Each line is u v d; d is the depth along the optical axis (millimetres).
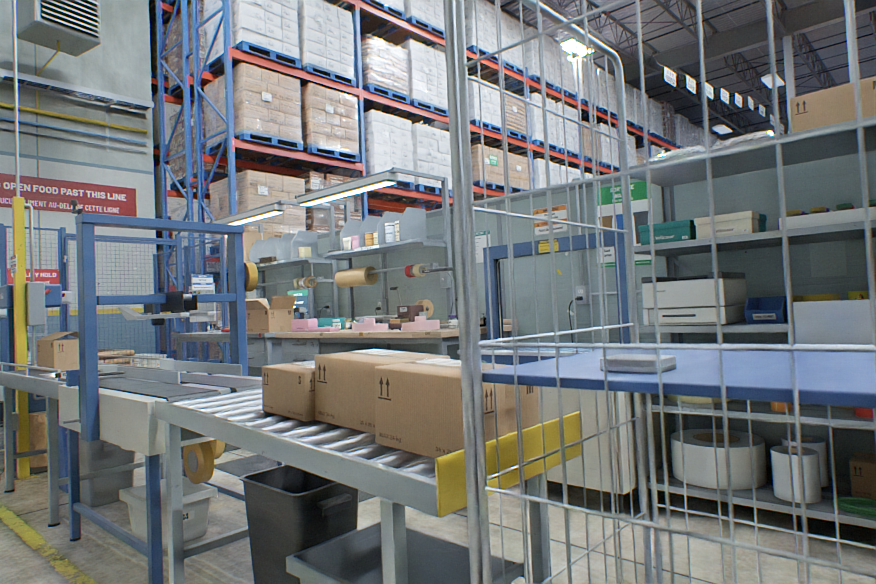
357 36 10346
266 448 1602
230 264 2976
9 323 4180
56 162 8951
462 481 1219
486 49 13141
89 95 9174
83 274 2433
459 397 1316
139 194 9830
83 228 2443
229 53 8476
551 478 3031
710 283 2655
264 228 8676
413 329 3694
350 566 1911
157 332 9843
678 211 3299
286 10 9204
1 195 8407
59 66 9059
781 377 801
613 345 846
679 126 22006
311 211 9381
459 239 1036
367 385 1623
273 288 6158
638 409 1549
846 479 2731
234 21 8731
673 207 3314
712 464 2694
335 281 4947
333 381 1728
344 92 10124
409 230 4409
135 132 9841
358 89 10289
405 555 1268
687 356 1140
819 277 2842
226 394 2258
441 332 3421
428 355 1760
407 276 4420
